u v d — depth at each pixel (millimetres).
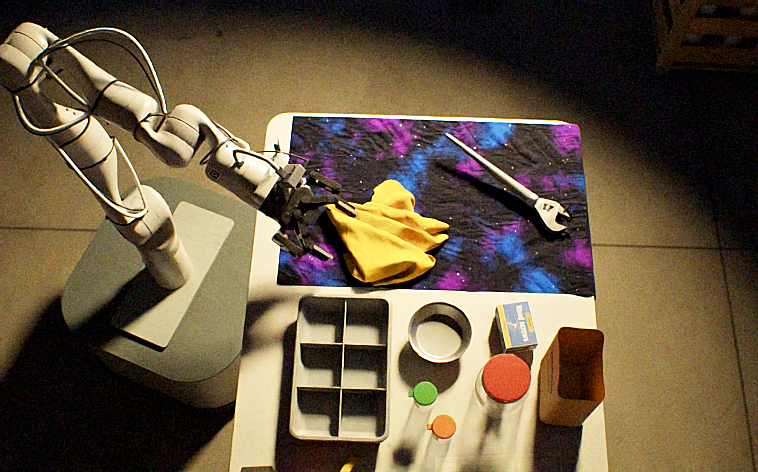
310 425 1316
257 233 1478
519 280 1441
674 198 2379
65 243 2284
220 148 1318
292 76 2564
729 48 2464
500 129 1589
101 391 2088
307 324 1393
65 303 1880
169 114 1352
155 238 1717
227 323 1865
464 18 2685
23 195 2354
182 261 1826
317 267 1448
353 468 1288
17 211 2329
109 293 1894
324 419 1320
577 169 1545
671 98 2548
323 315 1404
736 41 2457
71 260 2260
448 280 1440
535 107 2522
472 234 1480
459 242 1474
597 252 2294
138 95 1318
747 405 2092
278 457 1294
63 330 2163
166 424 2052
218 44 2622
